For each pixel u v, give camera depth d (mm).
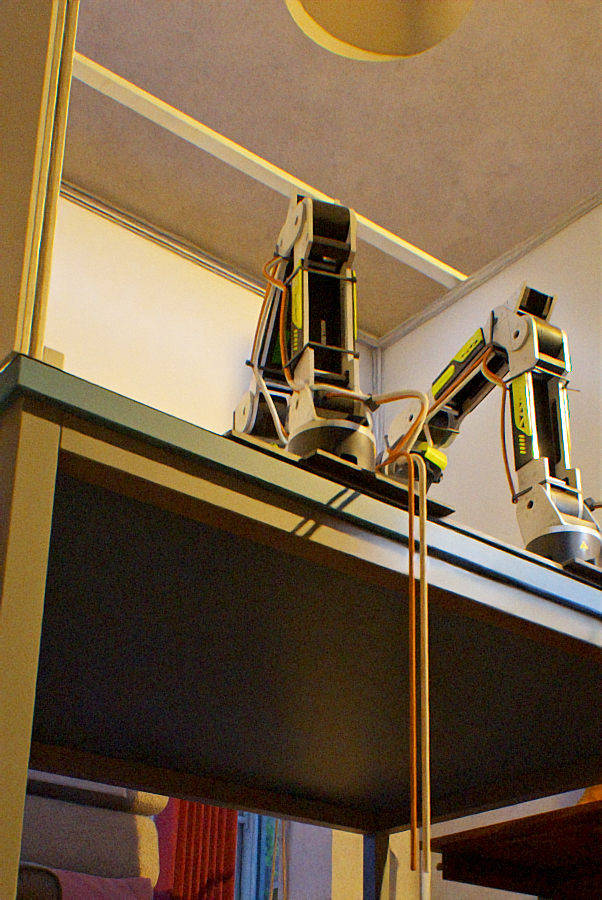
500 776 2107
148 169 3482
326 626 1489
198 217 3662
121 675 1664
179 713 1814
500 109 3257
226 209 3629
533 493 1593
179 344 2409
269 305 1535
